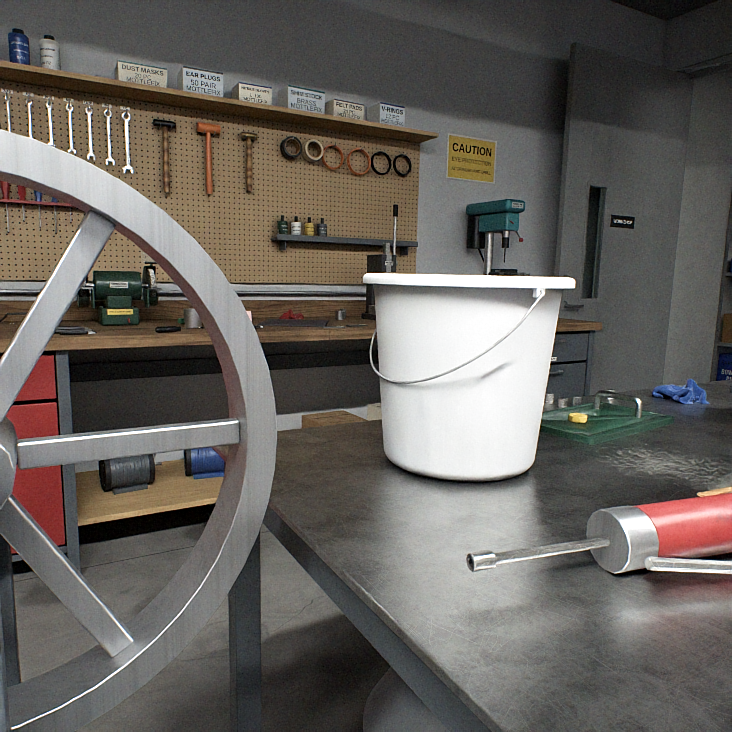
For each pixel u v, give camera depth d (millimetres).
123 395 2858
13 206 2510
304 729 1488
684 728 369
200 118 2820
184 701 1575
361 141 3241
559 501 741
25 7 2445
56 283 484
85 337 2056
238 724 1017
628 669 424
